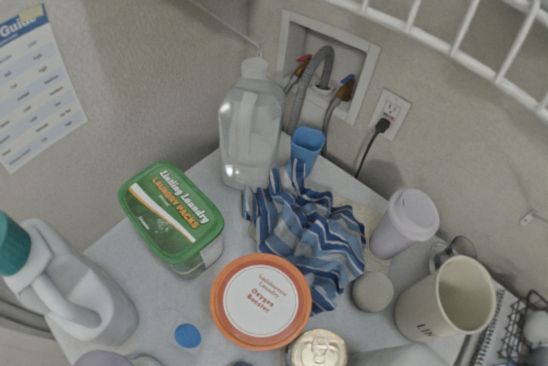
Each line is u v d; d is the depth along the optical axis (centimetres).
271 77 74.8
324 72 65.6
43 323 50.6
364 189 58.6
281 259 34.5
